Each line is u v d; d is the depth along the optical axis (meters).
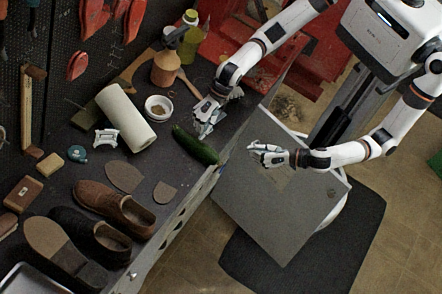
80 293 1.730
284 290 2.860
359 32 2.142
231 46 2.453
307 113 3.556
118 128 2.008
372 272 3.053
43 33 1.547
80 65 1.816
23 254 1.750
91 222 1.783
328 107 2.690
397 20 2.008
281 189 2.516
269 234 2.729
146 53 2.312
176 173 2.047
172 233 2.513
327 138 2.907
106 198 1.855
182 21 2.335
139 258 1.955
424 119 3.792
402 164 3.527
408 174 3.495
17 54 1.497
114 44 2.010
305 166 1.983
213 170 2.407
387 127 2.144
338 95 2.617
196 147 2.080
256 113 2.394
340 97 2.613
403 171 3.498
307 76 3.632
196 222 2.948
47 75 1.722
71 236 1.790
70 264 1.685
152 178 2.011
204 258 2.850
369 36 2.115
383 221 3.254
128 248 1.746
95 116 2.067
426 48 1.999
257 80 2.380
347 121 2.776
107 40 1.942
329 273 2.978
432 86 2.014
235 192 2.746
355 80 2.528
